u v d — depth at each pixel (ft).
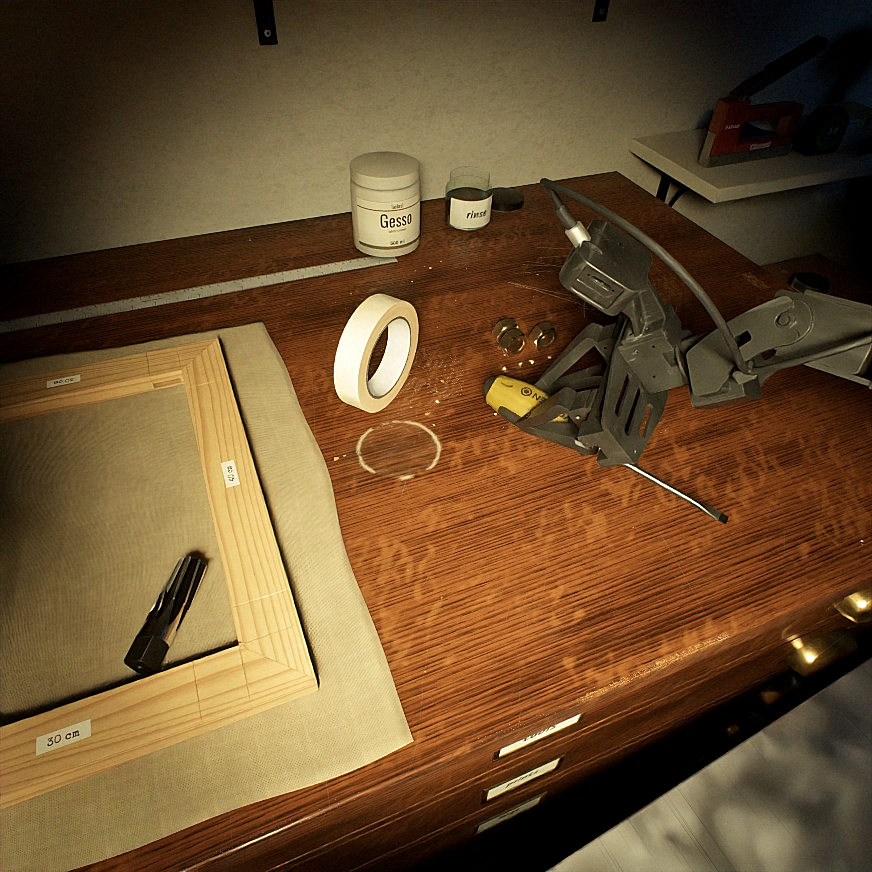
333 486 1.807
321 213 3.111
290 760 1.280
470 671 1.427
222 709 1.291
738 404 2.112
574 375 1.731
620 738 1.977
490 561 1.639
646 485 1.842
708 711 2.231
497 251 2.814
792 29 3.451
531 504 1.780
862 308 1.106
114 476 1.808
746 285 2.663
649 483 1.848
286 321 2.385
